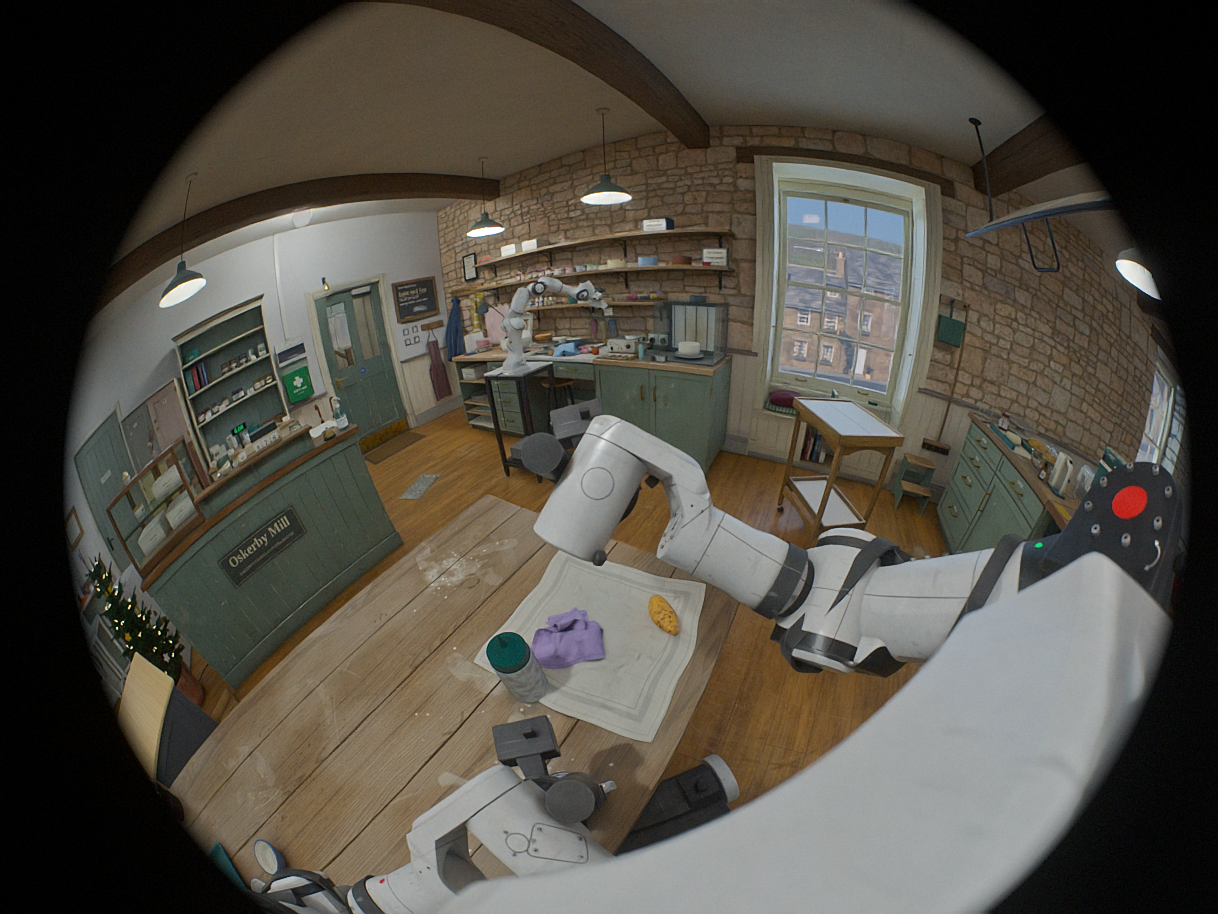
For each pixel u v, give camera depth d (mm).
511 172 2453
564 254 2838
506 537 962
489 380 2388
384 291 3030
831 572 267
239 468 947
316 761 329
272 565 1211
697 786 753
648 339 2740
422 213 2976
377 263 2794
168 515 604
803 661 271
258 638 1076
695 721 1147
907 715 52
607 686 580
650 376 2389
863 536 266
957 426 1873
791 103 1051
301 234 1774
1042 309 966
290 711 400
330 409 2876
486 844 131
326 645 584
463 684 567
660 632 684
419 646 633
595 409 423
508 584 808
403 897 70
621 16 422
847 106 860
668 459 278
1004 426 1285
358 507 1743
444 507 2469
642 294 2549
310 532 1446
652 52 730
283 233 1571
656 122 1626
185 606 614
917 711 51
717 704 1203
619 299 2866
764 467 2814
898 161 1122
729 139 1645
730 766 963
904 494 2366
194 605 677
